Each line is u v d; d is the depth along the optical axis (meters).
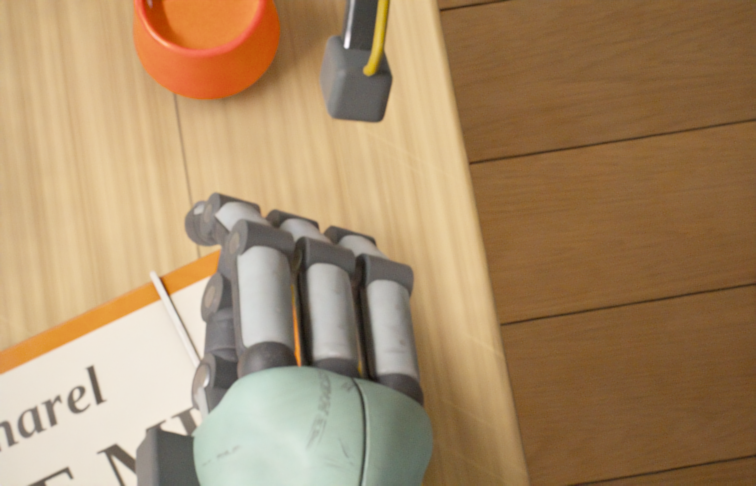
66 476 0.776
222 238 0.664
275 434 0.601
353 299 0.670
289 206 0.907
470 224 0.907
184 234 0.902
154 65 0.888
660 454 1.745
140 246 0.900
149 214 0.904
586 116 1.828
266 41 0.887
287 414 0.602
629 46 1.848
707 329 1.776
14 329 0.888
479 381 0.887
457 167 0.914
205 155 0.913
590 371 1.763
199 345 0.792
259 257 0.641
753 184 1.814
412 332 0.656
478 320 0.895
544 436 1.746
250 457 0.604
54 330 0.792
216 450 0.609
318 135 0.917
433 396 0.885
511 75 1.837
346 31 0.595
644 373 1.764
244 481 0.602
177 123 0.916
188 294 0.797
